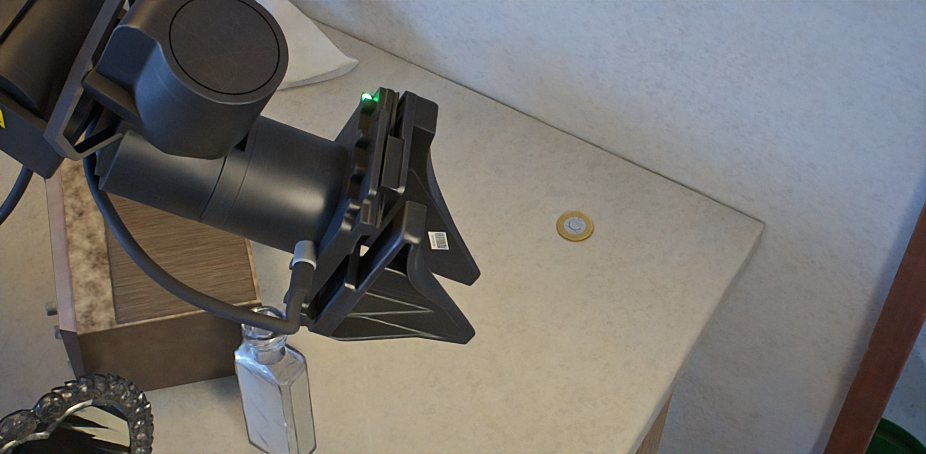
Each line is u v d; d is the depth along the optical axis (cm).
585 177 117.9
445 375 106.6
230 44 64.3
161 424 102.9
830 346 123.4
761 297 123.5
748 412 135.9
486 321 109.5
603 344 108.9
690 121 113.1
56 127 65.7
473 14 116.7
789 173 111.7
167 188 69.5
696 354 133.6
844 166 108.3
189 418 103.3
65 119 65.5
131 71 64.9
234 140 66.9
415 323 78.5
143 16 62.9
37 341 106.2
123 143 68.1
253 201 70.5
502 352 108.0
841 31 99.6
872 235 111.8
